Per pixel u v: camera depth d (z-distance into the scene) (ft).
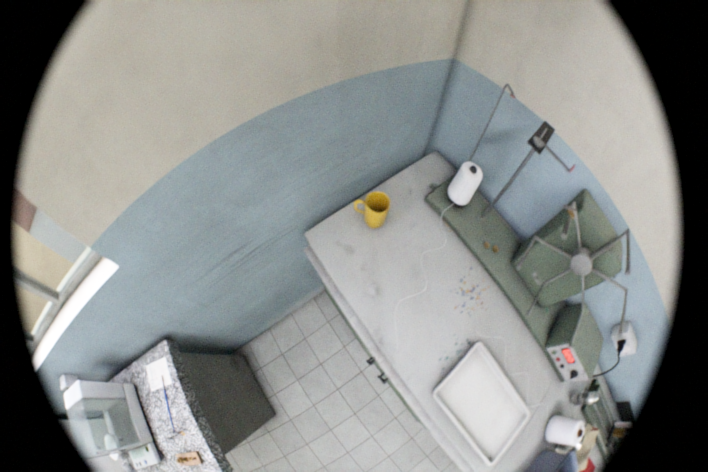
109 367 1.463
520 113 1.551
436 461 2.998
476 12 1.263
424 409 1.550
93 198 0.672
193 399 1.784
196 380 2.176
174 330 2.121
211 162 1.210
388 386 3.944
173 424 1.466
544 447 1.018
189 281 1.794
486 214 2.325
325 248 2.222
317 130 1.625
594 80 0.694
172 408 1.567
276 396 3.816
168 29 0.505
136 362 1.745
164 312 1.781
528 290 1.861
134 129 0.696
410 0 1.070
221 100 0.975
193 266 1.710
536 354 1.579
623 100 0.520
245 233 1.929
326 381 4.016
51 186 0.382
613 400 0.914
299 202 2.149
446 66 1.888
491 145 2.082
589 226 0.990
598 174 1.024
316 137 1.674
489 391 1.479
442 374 1.625
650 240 0.585
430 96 2.156
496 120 1.852
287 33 0.911
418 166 2.758
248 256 2.208
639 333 0.692
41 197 0.334
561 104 1.104
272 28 0.840
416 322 1.866
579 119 1.005
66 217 0.539
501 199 2.310
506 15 1.047
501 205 2.350
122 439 0.811
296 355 4.268
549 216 1.742
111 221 0.851
